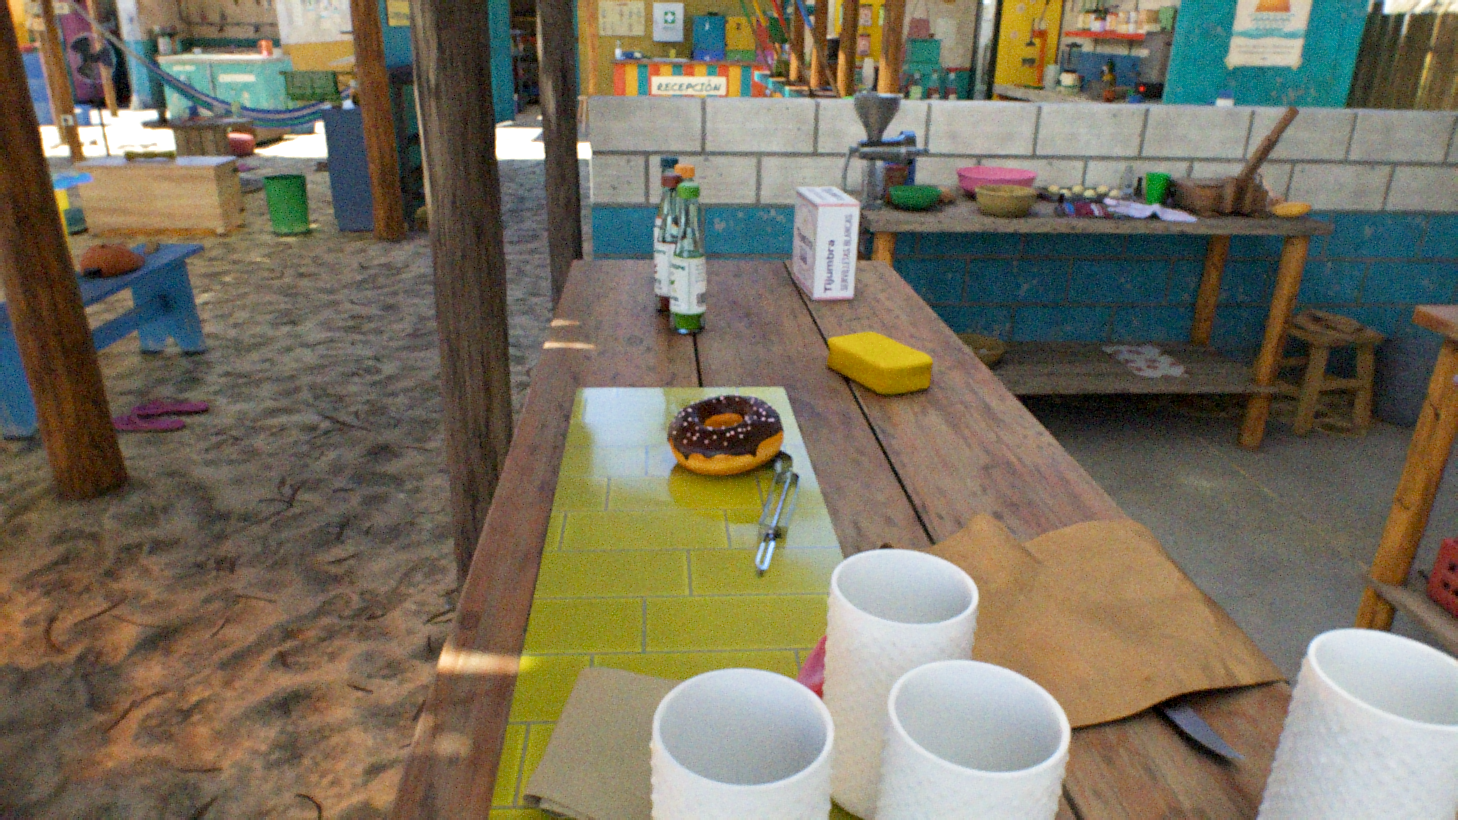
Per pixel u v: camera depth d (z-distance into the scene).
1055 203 3.307
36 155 2.549
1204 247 3.683
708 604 0.668
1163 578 0.687
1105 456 3.314
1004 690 0.410
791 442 0.927
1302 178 3.603
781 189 3.506
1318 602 2.482
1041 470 0.885
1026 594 0.644
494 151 1.586
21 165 2.517
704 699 0.405
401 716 2.032
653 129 3.399
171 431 3.387
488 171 1.577
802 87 7.366
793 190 3.510
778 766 0.417
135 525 2.761
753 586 0.690
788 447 0.916
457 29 1.473
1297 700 0.430
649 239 3.545
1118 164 3.543
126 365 4.018
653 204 3.503
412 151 6.924
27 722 1.986
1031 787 0.355
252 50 15.537
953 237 3.610
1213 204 3.139
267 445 3.297
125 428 3.366
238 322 4.588
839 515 0.799
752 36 12.990
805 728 0.398
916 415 1.005
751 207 3.529
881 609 0.512
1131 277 3.710
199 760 1.895
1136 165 3.549
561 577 0.697
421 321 4.654
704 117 3.400
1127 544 0.730
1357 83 5.737
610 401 1.019
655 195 3.486
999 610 0.638
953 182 3.534
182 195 6.267
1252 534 2.815
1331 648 0.444
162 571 2.534
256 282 5.291
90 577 2.502
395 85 6.228
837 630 0.464
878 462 0.897
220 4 15.863
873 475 0.871
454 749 0.535
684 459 0.846
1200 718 0.557
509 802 0.495
